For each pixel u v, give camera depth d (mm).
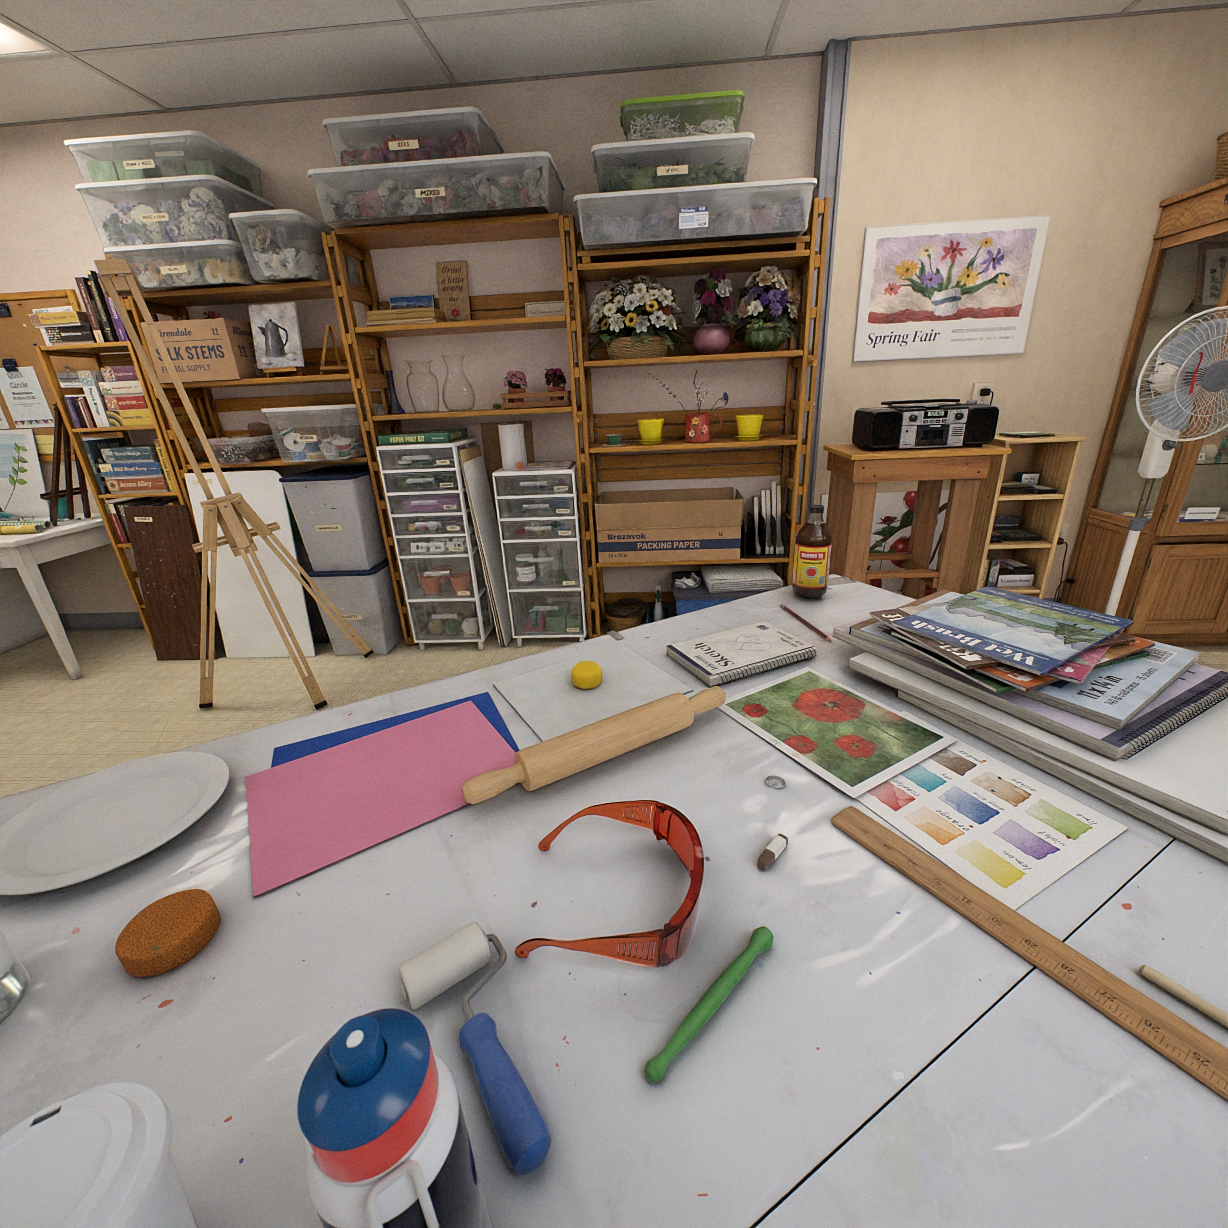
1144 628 2354
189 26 1797
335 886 548
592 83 2191
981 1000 422
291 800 665
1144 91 2046
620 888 530
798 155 2238
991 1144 343
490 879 547
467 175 2031
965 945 462
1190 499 2533
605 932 488
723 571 2654
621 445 2469
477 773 696
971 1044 394
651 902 514
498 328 2388
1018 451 2353
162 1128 269
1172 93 2043
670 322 2246
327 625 2681
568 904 517
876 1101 366
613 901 517
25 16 1717
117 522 2681
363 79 2140
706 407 2607
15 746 2120
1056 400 2440
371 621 2659
